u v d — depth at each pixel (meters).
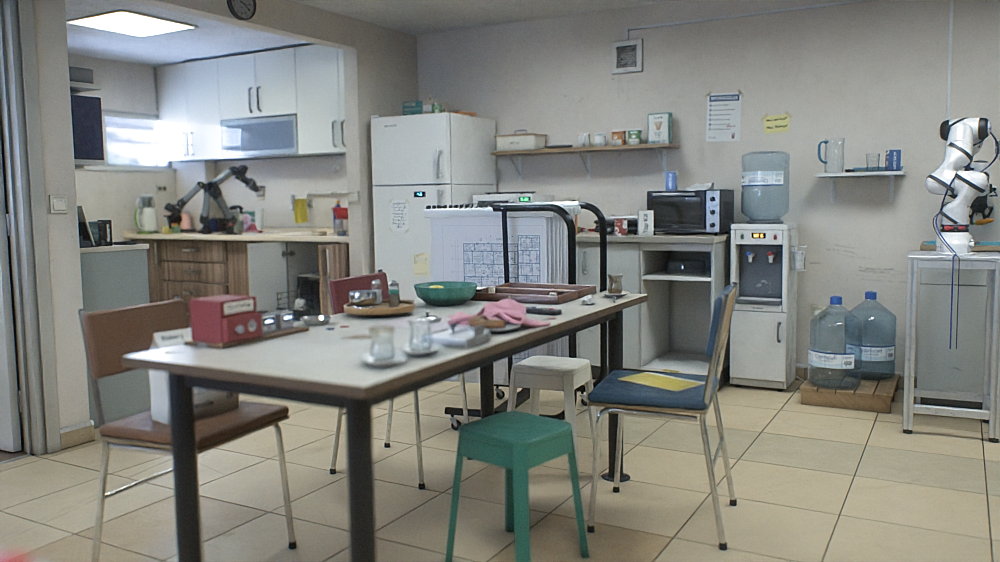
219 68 6.840
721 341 2.678
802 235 4.922
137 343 2.565
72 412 3.848
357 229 5.685
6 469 3.529
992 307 3.955
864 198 4.737
